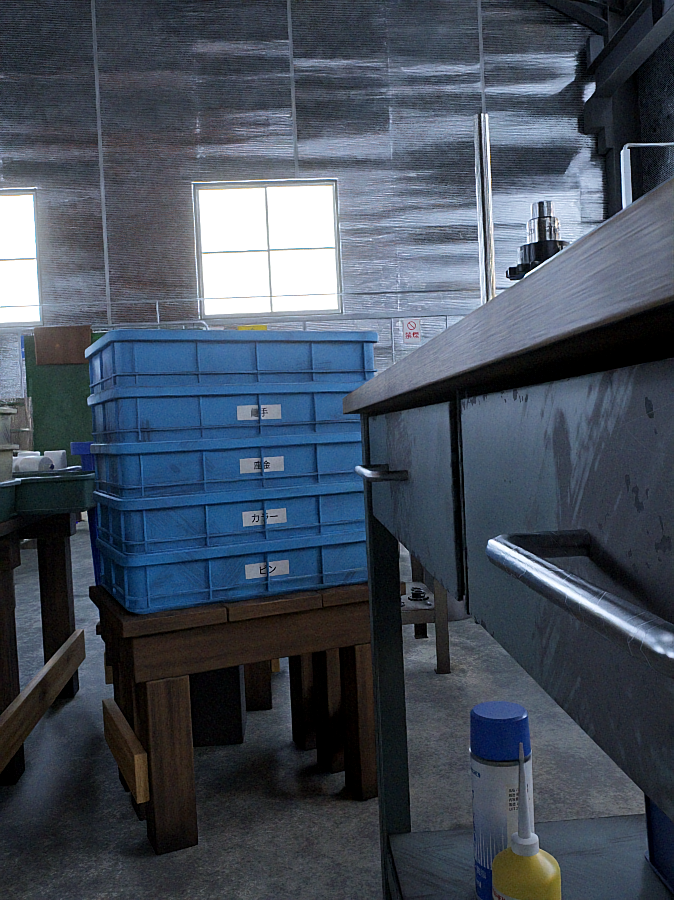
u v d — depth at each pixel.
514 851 0.759
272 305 10.454
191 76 10.252
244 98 10.300
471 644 2.863
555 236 0.706
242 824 1.619
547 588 0.179
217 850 1.521
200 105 10.269
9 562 1.839
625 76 9.673
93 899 1.375
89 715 2.307
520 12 10.483
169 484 1.530
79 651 2.456
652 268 0.147
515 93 10.509
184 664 1.528
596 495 0.236
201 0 10.232
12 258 10.239
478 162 0.915
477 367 0.290
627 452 0.212
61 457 2.395
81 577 4.667
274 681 2.545
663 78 9.648
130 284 10.278
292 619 1.623
